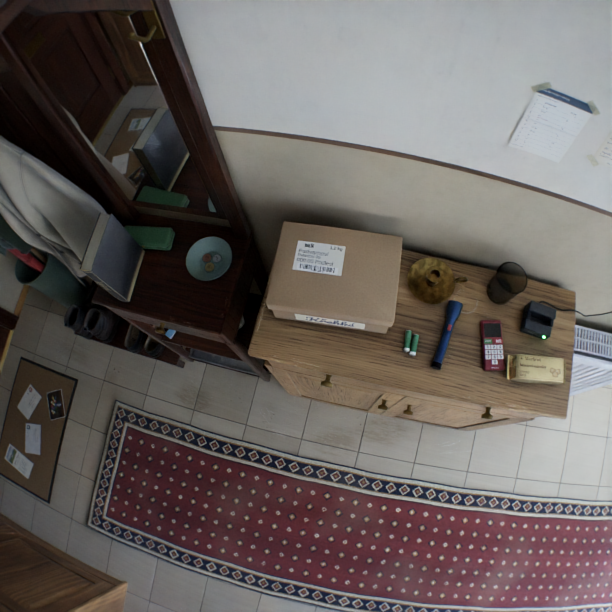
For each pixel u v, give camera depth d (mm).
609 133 517
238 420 1882
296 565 1655
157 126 756
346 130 726
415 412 1444
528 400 924
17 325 2092
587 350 1144
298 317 985
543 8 374
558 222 788
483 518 1665
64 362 2008
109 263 994
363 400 1429
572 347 954
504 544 1614
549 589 1506
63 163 981
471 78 533
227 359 1905
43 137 859
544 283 1015
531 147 619
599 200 674
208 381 1943
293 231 963
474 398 935
